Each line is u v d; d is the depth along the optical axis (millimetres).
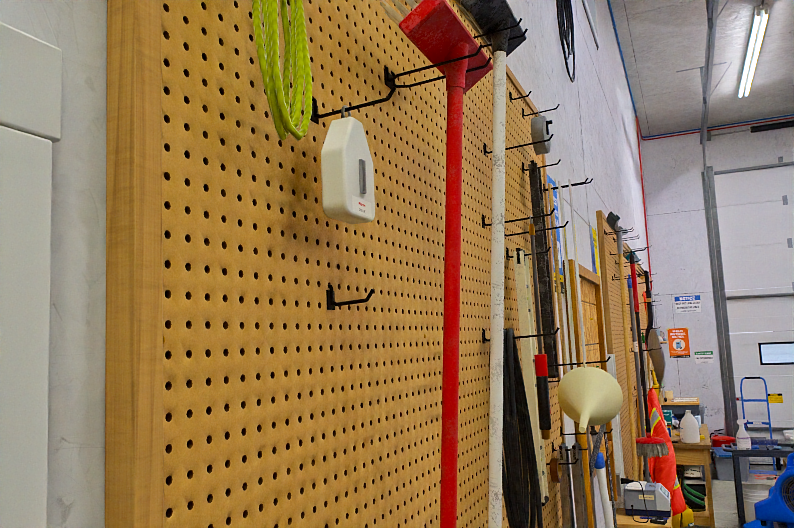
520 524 1296
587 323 2995
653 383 6649
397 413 978
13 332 445
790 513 4581
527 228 1929
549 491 1897
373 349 922
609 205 4632
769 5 6340
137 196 533
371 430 895
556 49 2949
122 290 527
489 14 1260
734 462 5678
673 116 9464
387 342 967
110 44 556
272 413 689
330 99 868
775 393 9282
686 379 9794
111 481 515
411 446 1015
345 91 911
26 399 450
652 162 10243
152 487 521
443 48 985
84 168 530
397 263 1026
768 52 7420
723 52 7363
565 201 2809
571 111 3231
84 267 522
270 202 719
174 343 567
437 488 1099
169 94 587
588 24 4366
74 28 533
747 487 5899
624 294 3849
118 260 532
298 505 719
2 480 430
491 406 1247
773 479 8326
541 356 1404
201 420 589
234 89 677
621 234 3885
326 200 759
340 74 901
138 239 530
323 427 781
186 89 609
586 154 3642
